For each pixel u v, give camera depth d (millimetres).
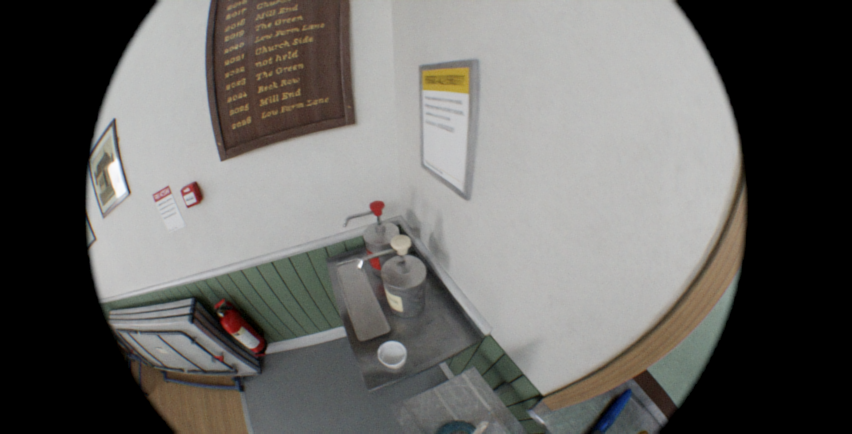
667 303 112
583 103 209
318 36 523
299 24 463
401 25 561
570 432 210
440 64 448
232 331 715
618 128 172
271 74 517
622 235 198
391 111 814
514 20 239
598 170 220
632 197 176
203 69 354
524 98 302
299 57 535
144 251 393
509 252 444
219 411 470
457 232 634
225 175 598
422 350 584
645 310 150
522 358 446
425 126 613
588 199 247
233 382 779
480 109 408
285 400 827
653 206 145
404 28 552
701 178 64
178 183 472
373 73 702
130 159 232
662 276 129
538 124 296
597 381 198
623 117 159
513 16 236
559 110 250
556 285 331
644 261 162
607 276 226
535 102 285
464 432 240
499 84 338
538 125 297
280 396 842
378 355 530
